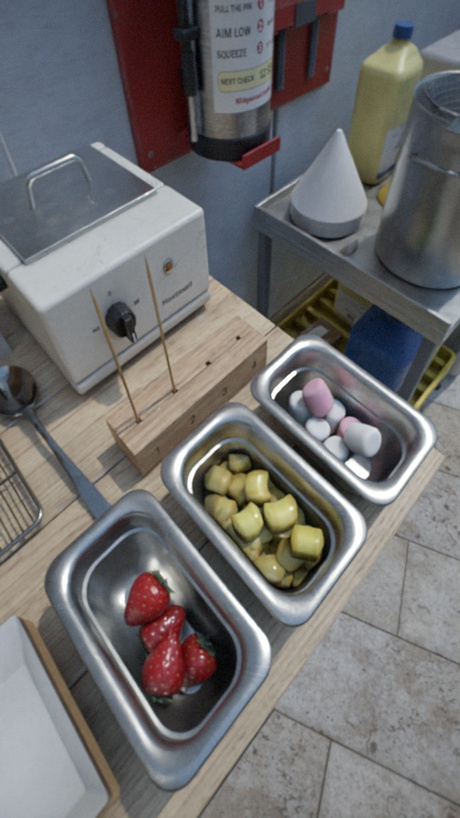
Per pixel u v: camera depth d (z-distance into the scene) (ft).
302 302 5.192
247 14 1.780
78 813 0.806
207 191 2.991
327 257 2.918
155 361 1.644
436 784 2.895
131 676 0.943
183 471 1.148
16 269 1.289
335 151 2.822
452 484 4.176
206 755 0.791
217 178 2.996
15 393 1.565
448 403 4.735
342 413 1.360
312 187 2.966
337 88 3.459
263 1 1.791
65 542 1.247
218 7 1.744
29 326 1.570
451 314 2.614
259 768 2.968
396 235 2.669
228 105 2.031
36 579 1.187
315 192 2.956
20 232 1.371
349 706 3.164
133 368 1.627
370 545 1.225
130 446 1.257
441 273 2.638
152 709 0.909
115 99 2.152
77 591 1.020
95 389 1.572
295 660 1.063
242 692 0.848
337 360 1.349
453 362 4.521
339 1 2.775
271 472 1.239
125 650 1.030
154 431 1.286
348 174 2.890
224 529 1.179
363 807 2.837
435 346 2.667
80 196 1.490
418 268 2.671
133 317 1.400
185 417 1.350
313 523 1.188
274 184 3.529
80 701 1.021
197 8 1.773
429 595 3.596
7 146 1.900
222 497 1.246
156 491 1.335
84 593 1.042
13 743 0.904
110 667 0.885
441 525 3.943
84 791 0.856
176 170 2.688
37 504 1.260
